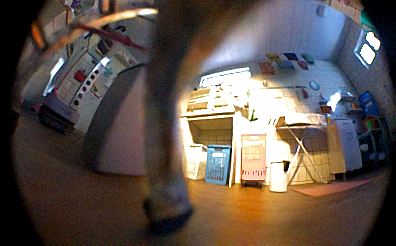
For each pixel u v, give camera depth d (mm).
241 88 1944
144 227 128
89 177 183
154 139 173
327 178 607
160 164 167
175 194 166
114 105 360
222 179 1035
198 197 450
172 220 142
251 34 1516
